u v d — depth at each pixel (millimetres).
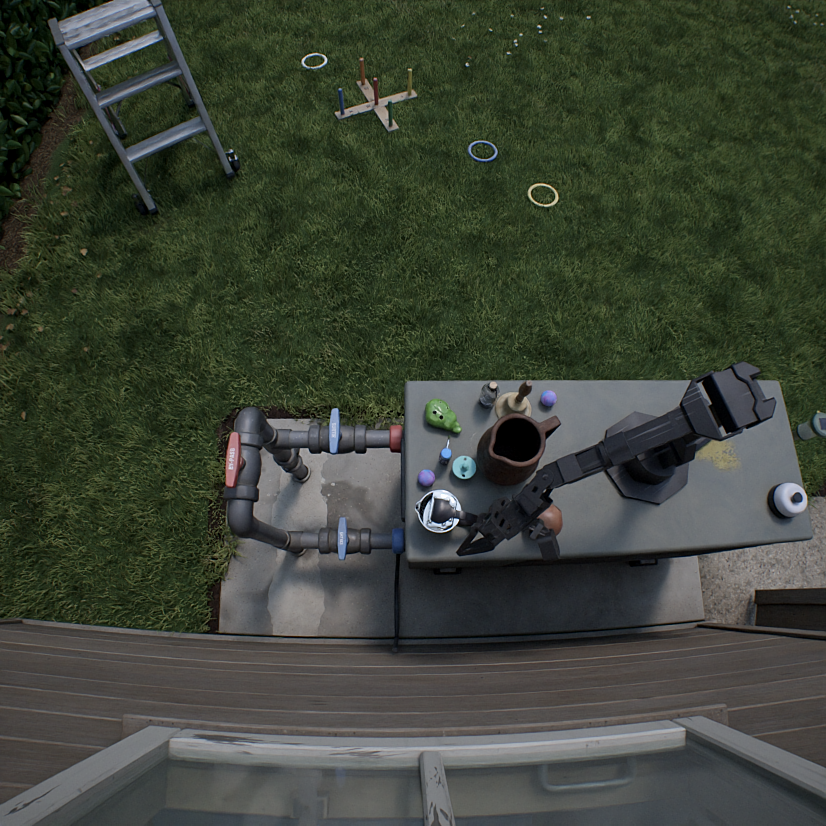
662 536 1079
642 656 1154
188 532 1772
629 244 2238
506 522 861
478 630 1666
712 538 1077
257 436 1182
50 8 2497
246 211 2268
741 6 2974
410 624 1670
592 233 2253
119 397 1946
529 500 841
